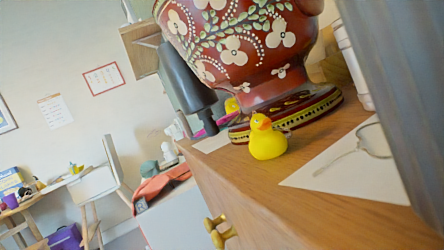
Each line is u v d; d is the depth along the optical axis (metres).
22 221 2.420
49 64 2.477
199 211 0.939
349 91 0.416
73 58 2.529
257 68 0.330
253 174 0.240
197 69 0.371
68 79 2.518
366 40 0.084
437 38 0.064
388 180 0.140
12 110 2.400
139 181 2.683
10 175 2.286
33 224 1.981
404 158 0.090
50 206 2.478
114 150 2.290
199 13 0.309
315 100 0.333
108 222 2.607
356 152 0.190
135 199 0.933
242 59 0.321
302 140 0.275
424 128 0.077
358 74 0.263
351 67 0.268
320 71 0.484
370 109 0.268
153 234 0.898
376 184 0.141
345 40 0.258
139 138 2.684
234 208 0.329
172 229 0.915
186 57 0.374
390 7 0.069
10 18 2.396
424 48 0.068
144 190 1.117
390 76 0.079
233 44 0.314
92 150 2.571
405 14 0.068
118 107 2.633
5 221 2.280
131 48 1.045
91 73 2.562
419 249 0.093
